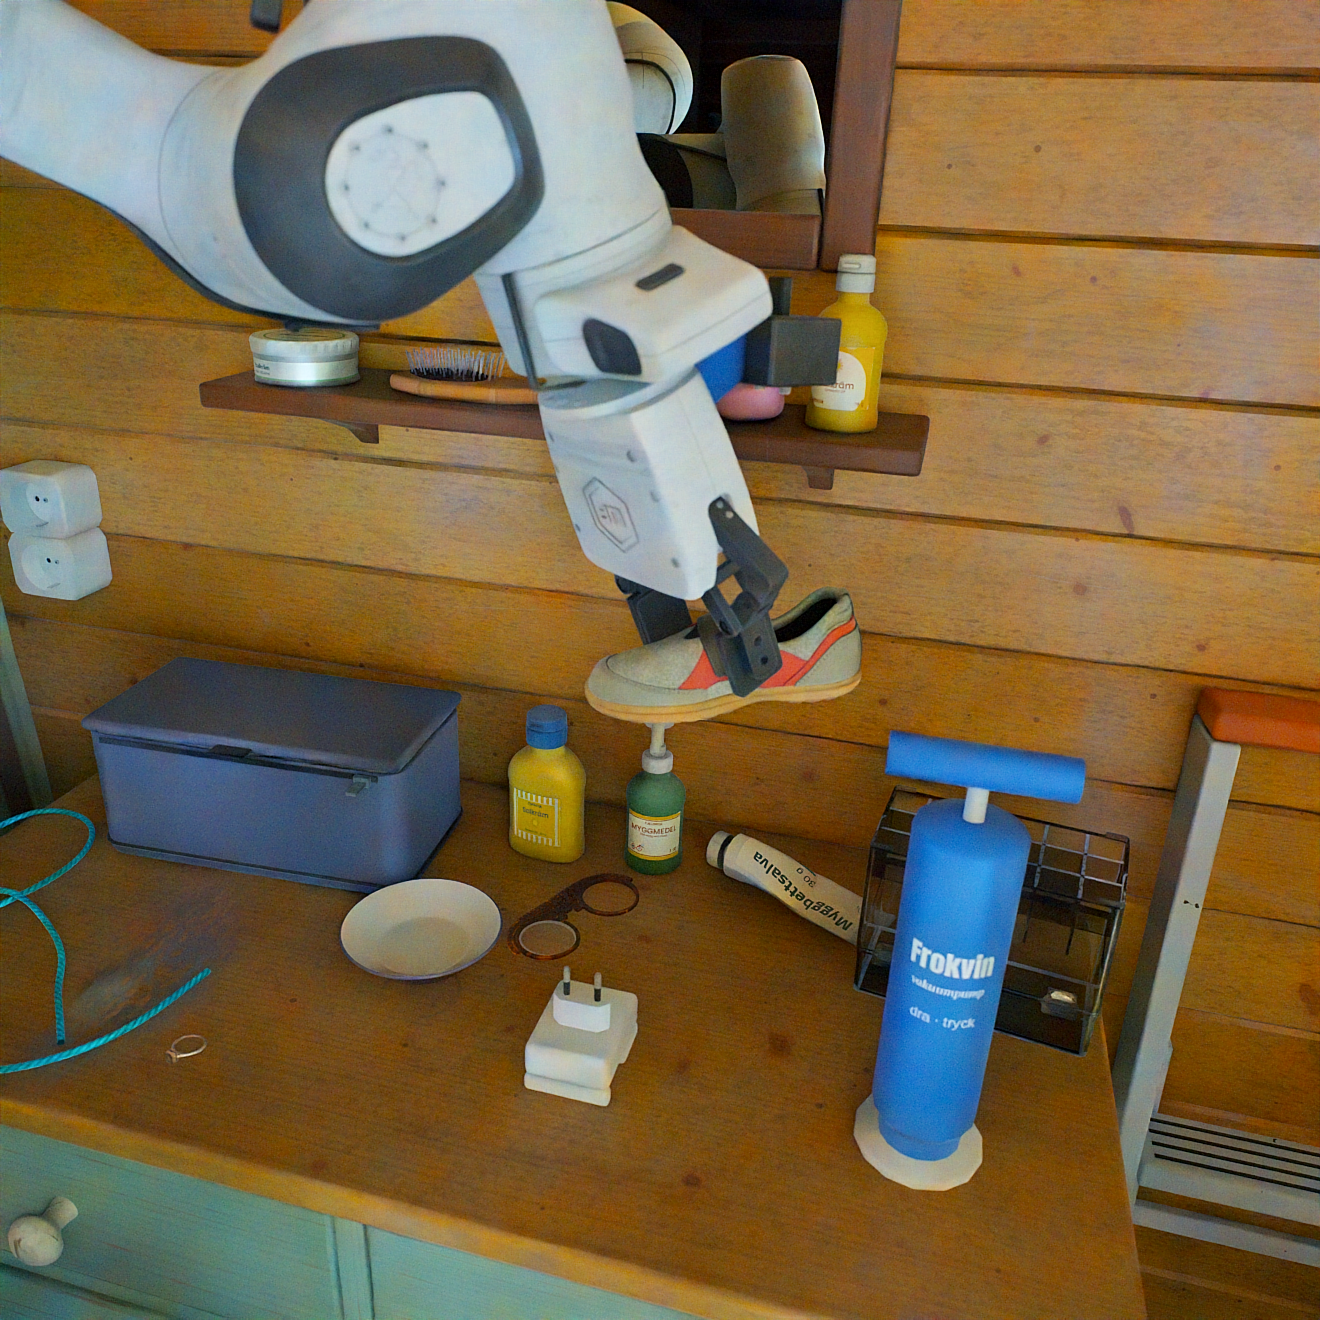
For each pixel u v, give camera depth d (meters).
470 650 0.945
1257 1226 0.927
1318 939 0.845
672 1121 0.640
